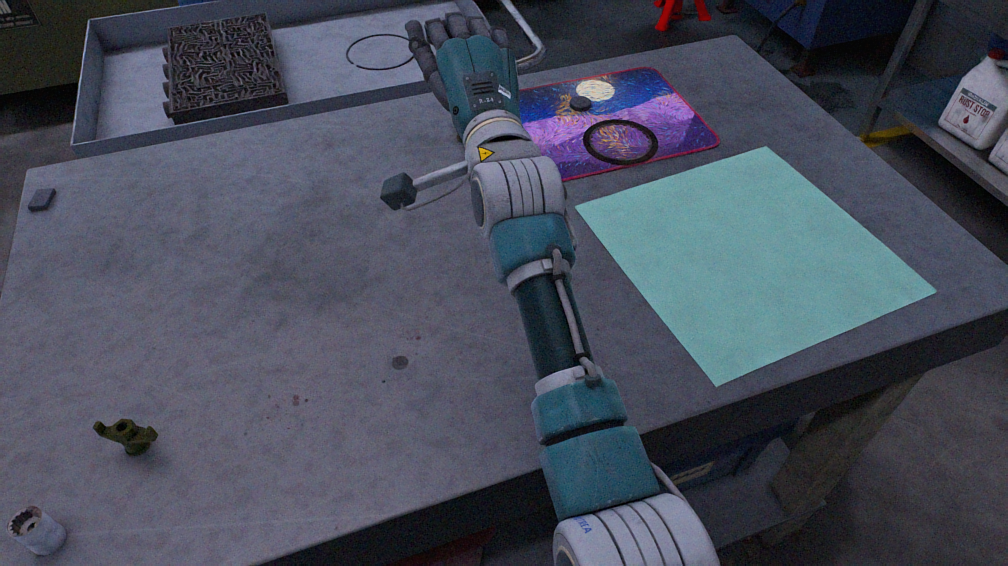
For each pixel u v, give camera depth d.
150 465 0.715
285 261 0.919
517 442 0.736
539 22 3.258
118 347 0.819
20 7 2.404
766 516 1.397
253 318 0.851
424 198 1.010
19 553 0.651
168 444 0.731
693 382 0.791
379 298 0.875
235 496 0.692
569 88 1.214
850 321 0.854
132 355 0.811
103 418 0.752
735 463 1.404
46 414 0.755
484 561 1.331
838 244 0.948
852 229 0.969
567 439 0.489
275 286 0.888
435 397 0.774
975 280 0.904
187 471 0.710
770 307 0.869
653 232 0.962
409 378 0.792
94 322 0.845
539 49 1.332
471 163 0.599
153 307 0.862
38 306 0.862
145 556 0.650
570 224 0.598
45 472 0.708
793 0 2.824
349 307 0.865
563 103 1.181
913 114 2.398
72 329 0.837
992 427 1.768
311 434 0.741
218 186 1.026
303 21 1.528
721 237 0.956
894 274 0.910
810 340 0.833
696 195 1.018
